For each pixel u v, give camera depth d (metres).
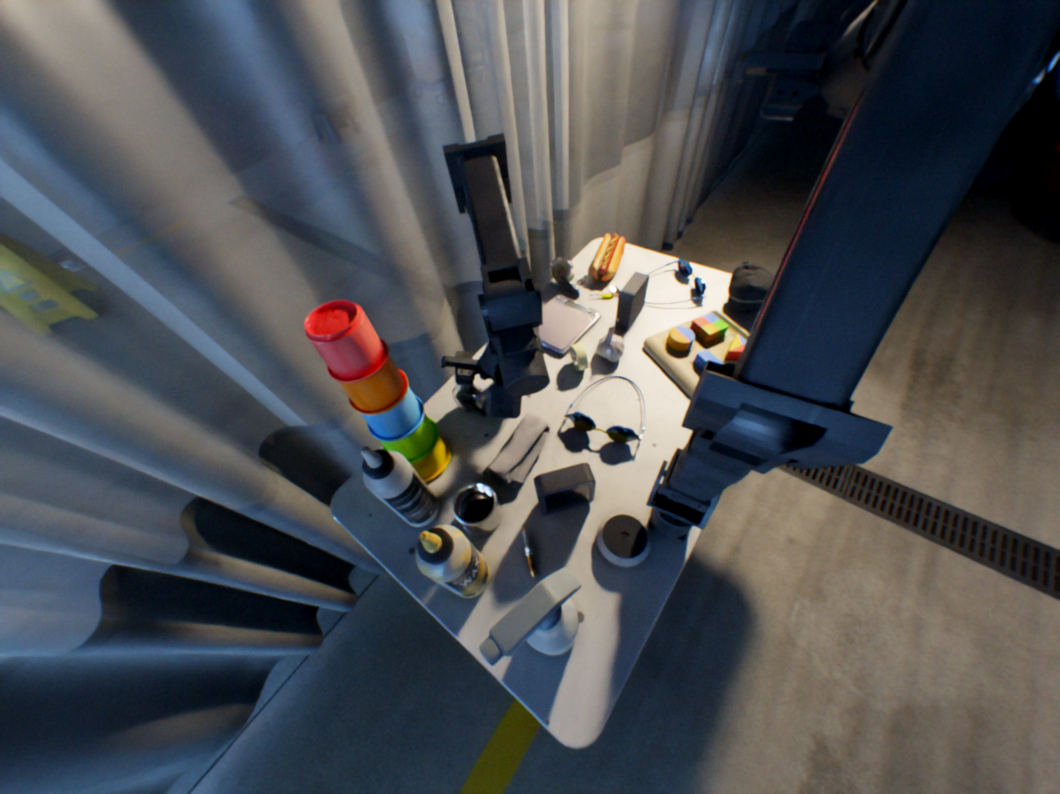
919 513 1.238
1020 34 0.159
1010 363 1.504
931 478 1.292
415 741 1.052
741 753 0.969
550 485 0.549
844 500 1.281
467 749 1.029
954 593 1.110
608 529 0.568
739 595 1.158
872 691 1.010
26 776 0.668
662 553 0.568
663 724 1.012
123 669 0.775
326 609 1.272
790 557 1.201
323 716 1.109
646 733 1.006
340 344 0.425
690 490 0.457
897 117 0.175
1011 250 1.838
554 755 1.003
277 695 1.152
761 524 1.266
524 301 0.444
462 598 0.565
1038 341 1.546
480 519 0.631
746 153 2.664
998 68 0.162
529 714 1.055
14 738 0.646
